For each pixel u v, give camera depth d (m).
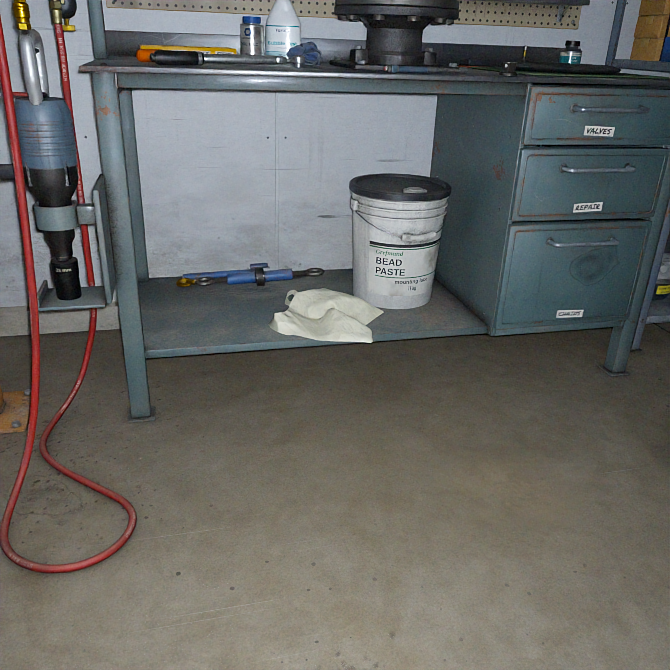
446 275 2.212
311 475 1.561
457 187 2.077
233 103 2.086
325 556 1.319
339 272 2.325
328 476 1.560
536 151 1.686
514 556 1.337
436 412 1.848
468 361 2.153
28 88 1.237
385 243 1.931
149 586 1.231
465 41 2.179
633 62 2.162
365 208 1.923
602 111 1.639
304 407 1.848
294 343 1.796
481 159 1.902
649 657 1.126
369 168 2.284
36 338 1.372
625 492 1.544
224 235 2.261
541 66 1.766
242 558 1.305
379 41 1.724
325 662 1.094
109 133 1.441
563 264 1.854
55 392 1.875
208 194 2.188
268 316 1.936
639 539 1.397
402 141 2.271
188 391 1.908
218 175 2.170
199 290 2.113
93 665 1.074
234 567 1.283
